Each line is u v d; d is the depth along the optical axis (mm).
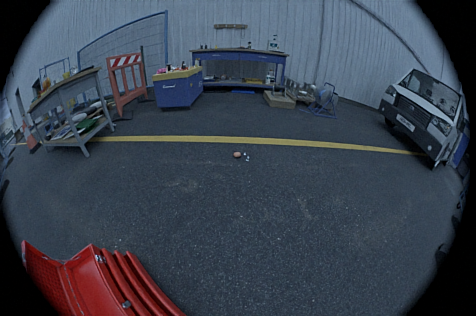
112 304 150
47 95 496
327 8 1571
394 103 1564
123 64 1454
